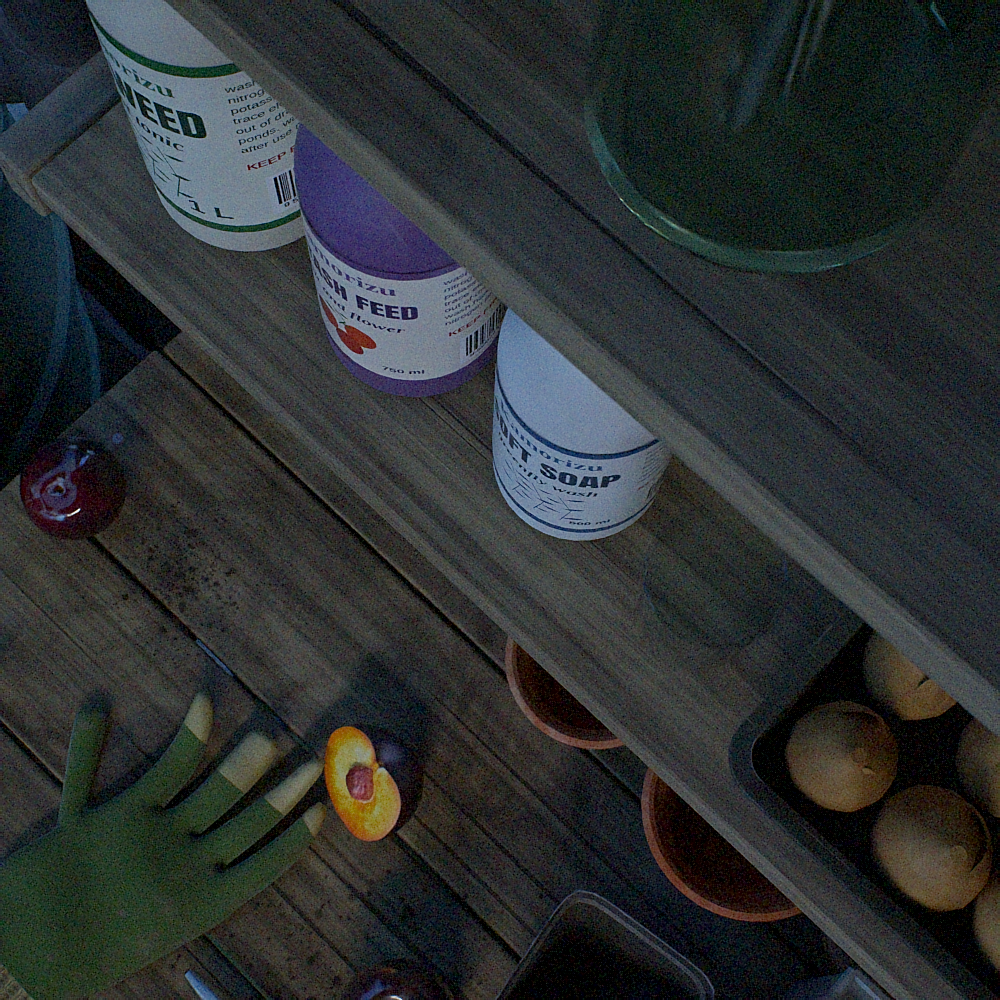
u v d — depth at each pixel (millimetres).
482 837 986
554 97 396
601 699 668
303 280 719
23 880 959
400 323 625
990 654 359
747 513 382
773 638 676
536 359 560
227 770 978
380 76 397
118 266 728
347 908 973
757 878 962
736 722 666
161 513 1039
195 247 723
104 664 1013
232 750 999
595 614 678
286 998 959
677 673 671
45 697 1007
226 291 717
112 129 738
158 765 983
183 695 1008
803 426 373
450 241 395
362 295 610
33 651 1015
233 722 1004
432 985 911
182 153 642
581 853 985
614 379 381
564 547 686
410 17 402
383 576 1031
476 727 1005
